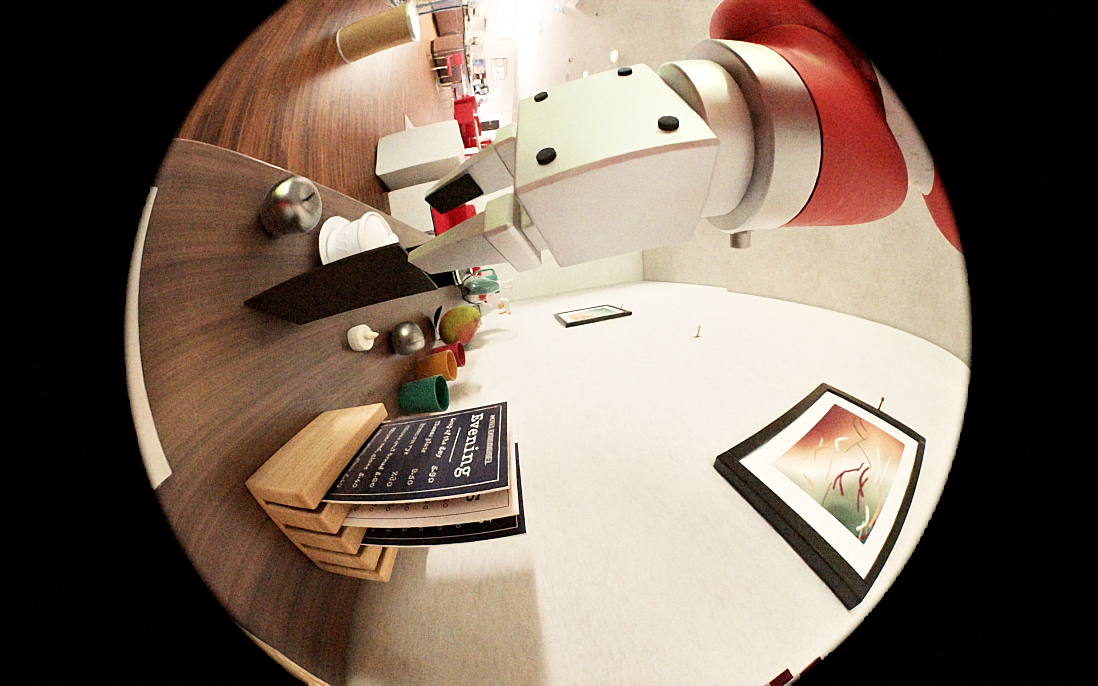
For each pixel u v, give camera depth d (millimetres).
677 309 1061
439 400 545
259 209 110
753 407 330
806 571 76
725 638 64
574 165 50
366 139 1387
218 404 67
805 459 185
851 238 480
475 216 78
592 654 88
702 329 744
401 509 121
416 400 417
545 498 261
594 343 782
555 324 1123
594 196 58
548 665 81
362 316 293
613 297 1658
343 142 1080
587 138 51
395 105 1858
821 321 587
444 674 63
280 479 85
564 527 219
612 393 472
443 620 118
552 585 158
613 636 101
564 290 2384
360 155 1337
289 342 156
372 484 114
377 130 1551
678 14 595
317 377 188
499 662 83
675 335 733
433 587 152
